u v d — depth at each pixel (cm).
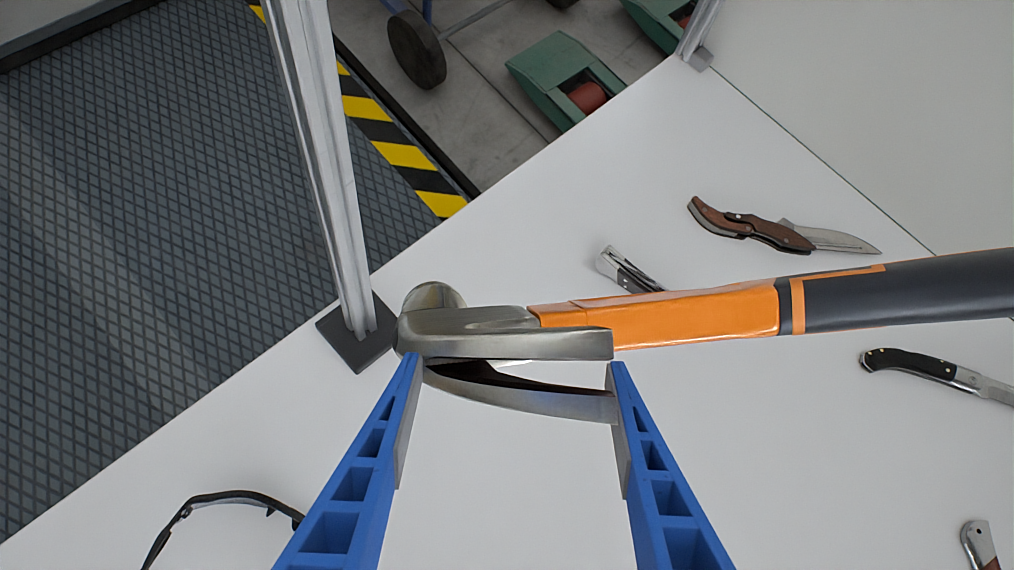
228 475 57.6
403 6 169.2
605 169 73.9
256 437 59.0
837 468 63.2
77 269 141.7
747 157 76.5
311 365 62.0
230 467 57.8
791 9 69.2
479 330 20.3
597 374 64.5
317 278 146.3
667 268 69.8
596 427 62.4
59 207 146.7
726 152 76.5
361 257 49.2
